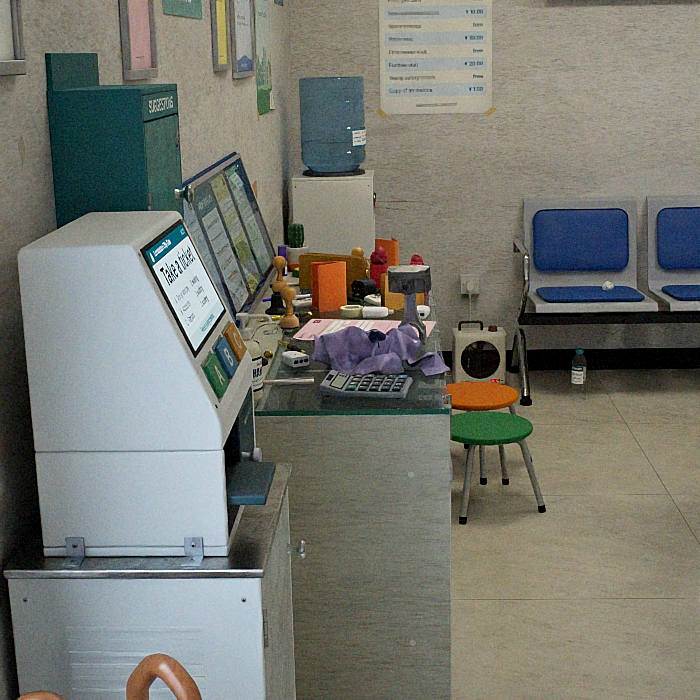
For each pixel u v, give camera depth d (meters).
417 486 2.150
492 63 5.351
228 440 1.674
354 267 3.117
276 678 1.541
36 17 1.589
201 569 1.375
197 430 1.371
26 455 1.527
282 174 4.947
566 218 5.442
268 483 1.444
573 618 3.190
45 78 1.628
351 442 2.135
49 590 1.393
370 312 2.843
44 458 1.386
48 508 1.400
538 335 5.642
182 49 2.674
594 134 5.410
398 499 2.157
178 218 1.588
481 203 5.503
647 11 5.274
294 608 2.216
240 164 3.476
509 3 5.287
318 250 4.935
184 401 1.363
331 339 2.335
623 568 3.490
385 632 2.221
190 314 1.430
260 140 4.172
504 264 5.567
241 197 3.316
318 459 2.145
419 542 2.176
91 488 1.392
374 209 5.116
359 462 2.143
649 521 3.832
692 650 3.003
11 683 1.454
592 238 5.438
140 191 1.659
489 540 3.714
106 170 1.653
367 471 2.147
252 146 3.941
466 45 5.335
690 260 5.427
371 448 2.136
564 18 5.294
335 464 2.146
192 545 1.400
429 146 5.450
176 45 2.601
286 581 1.690
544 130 5.414
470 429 3.894
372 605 2.209
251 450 1.637
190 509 1.394
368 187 4.866
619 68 5.337
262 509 1.552
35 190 1.579
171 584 1.385
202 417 1.367
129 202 1.663
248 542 1.448
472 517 3.901
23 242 1.526
